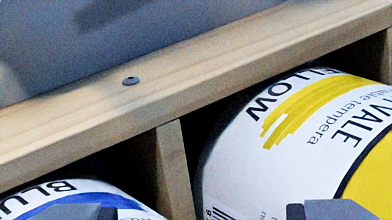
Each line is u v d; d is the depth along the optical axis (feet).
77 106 1.152
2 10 1.154
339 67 1.495
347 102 1.158
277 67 1.249
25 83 1.201
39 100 1.192
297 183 1.105
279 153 1.148
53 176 1.099
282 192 1.120
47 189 1.056
